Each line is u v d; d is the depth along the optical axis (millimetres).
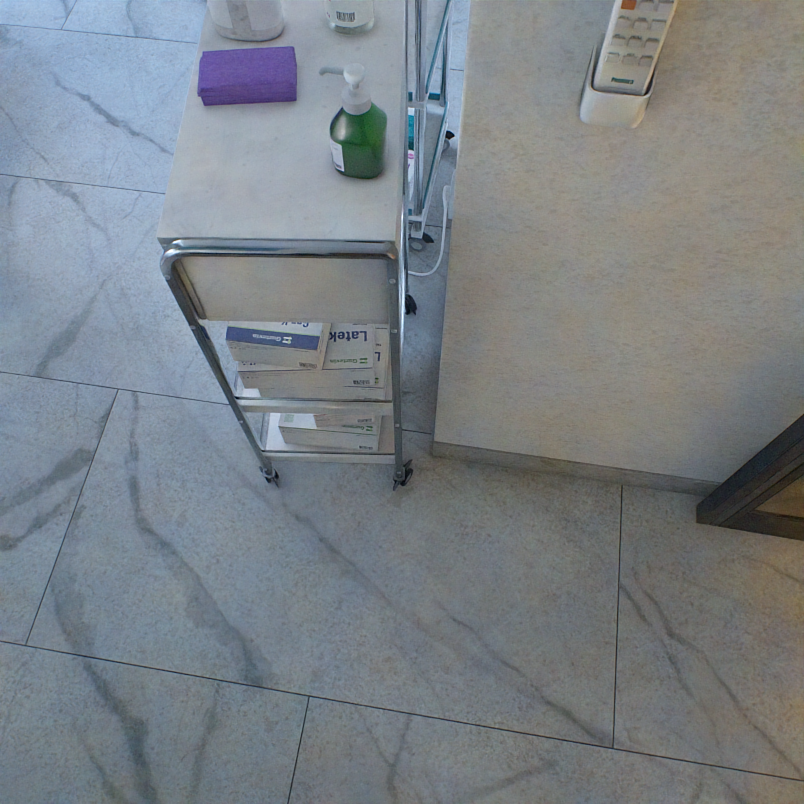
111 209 1984
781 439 1227
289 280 957
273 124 961
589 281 999
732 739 1404
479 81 734
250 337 1144
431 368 1762
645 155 785
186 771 1391
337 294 984
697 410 1278
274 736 1416
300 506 1616
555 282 1013
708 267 933
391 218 891
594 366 1200
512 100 748
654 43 634
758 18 628
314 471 1651
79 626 1510
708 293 980
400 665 1470
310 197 906
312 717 1430
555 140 787
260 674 1466
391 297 943
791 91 687
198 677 1465
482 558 1562
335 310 1020
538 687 1449
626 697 1439
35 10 2343
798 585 1529
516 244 953
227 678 1463
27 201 2000
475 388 1339
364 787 1376
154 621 1512
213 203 904
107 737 1418
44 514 1615
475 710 1432
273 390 1291
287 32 1037
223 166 930
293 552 1572
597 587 1532
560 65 702
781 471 1274
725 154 766
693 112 726
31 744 1414
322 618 1512
